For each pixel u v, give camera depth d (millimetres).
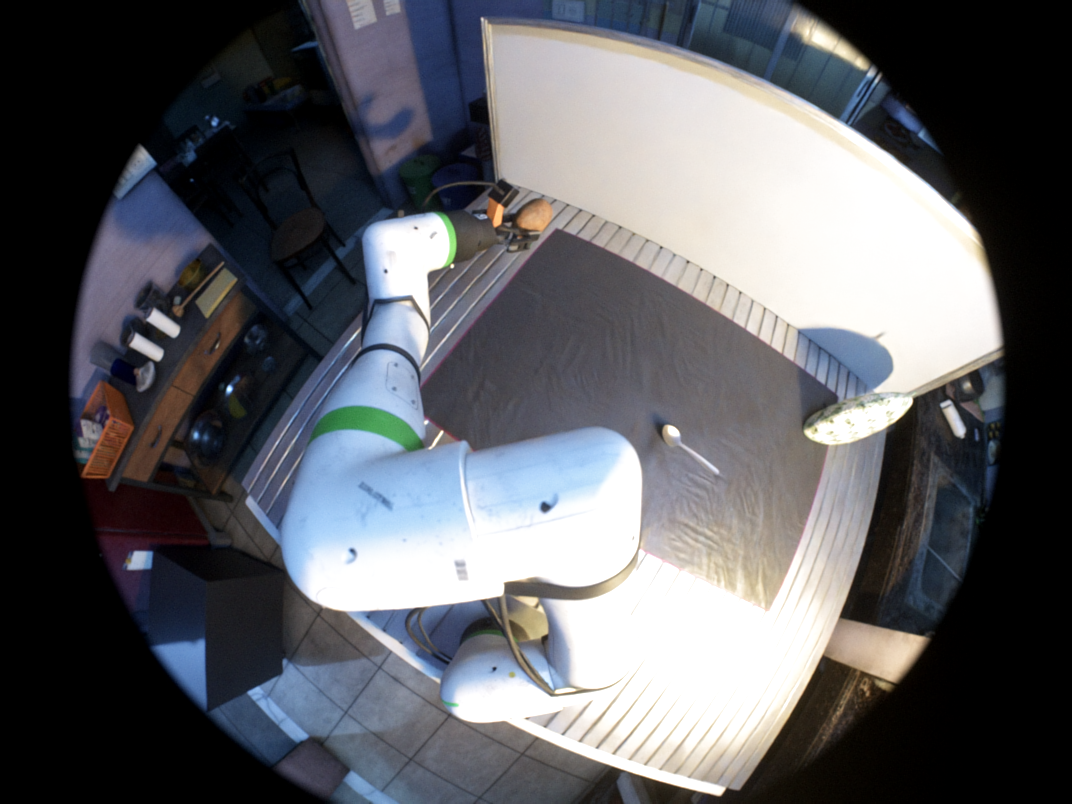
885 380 758
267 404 1470
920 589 521
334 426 269
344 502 203
